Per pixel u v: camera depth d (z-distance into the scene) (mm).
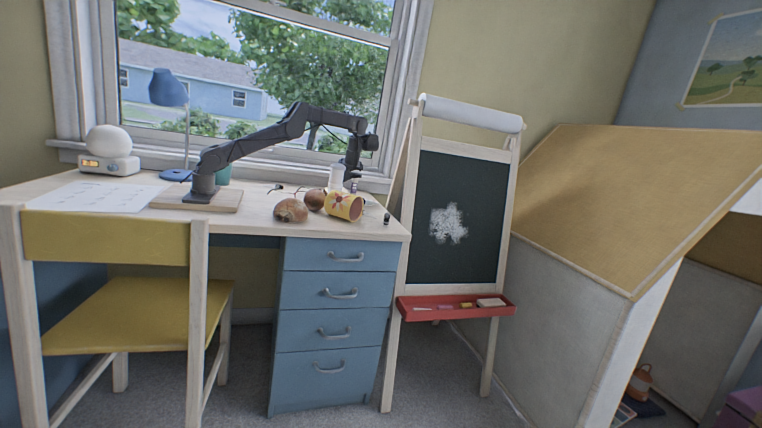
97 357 1174
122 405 1017
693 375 1376
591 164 1315
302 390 1037
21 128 1053
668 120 1588
